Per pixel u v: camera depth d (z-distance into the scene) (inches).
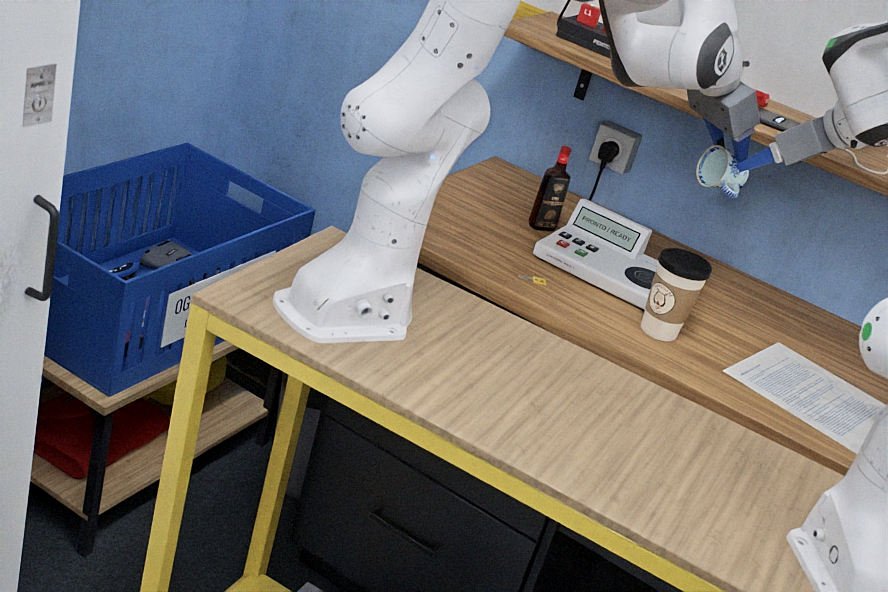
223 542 105.93
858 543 58.72
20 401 70.94
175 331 96.37
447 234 87.80
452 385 67.69
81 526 99.10
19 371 69.61
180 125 113.27
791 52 88.69
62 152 64.34
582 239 89.84
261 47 114.71
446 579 93.96
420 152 66.74
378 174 68.15
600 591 106.38
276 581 103.36
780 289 94.31
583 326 80.43
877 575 57.74
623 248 89.28
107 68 101.47
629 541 60.48
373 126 62.81
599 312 82.87
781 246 93.48
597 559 109.78
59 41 60.58
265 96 116.26
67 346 93.69
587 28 89.68
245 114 118.29
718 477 66.32
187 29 107.92
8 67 58.54
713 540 61.08
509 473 62.61
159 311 104.90
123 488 102.08
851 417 78.63
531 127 101.89
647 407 71.01
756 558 60.68
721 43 71.59
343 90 111.13
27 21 58.25
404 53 63.38
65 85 62.30
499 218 92.75
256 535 93.38
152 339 94.32
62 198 101.20
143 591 80.27
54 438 101.72
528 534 88.28
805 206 91.55
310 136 114.82
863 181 79.85
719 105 77.50
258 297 70.84
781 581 59.55
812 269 92.74
